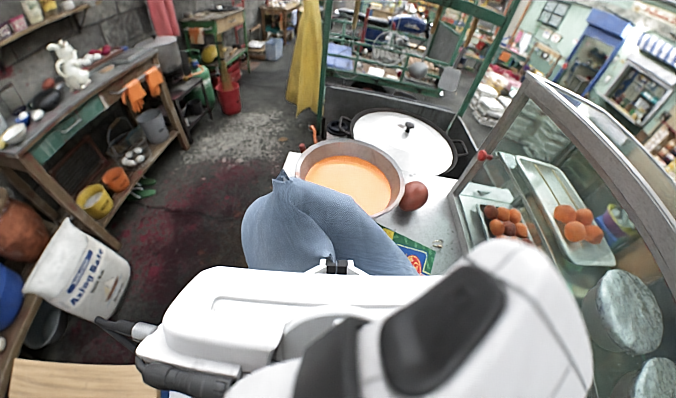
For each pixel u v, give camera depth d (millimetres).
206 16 1718
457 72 806
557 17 3955
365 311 100
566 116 222
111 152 1235
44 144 574
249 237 292
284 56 3242
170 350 86
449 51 1804
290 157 525
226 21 1852
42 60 653
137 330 91
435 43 2150
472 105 3072
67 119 661
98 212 929
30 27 471
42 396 189
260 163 1683
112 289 823
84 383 238
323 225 228
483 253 51
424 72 797
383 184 442
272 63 2996
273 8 3127
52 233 747
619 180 155
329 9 626
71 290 606
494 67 3243
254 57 3011
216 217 1331
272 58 3044
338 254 252
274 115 2124
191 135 1776
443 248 429
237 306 114
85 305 671
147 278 1014
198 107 1734
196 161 1596
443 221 473
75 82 687
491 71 3205
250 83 2509
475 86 780
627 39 2416
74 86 695
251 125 1972
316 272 176
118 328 91
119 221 1172
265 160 1711
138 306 916
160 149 1353
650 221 123
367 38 2514
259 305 118
